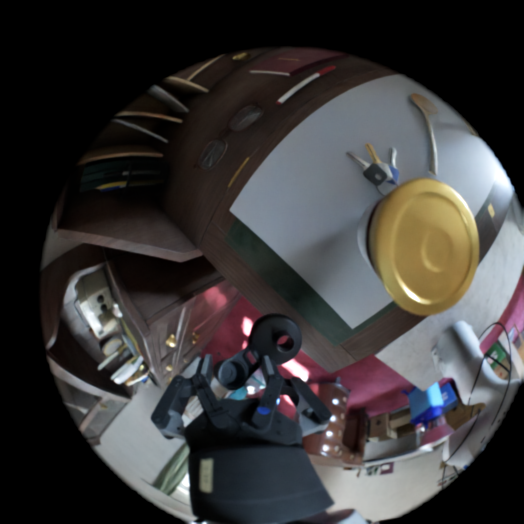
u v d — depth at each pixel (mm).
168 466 529
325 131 103
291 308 216
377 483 599
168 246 187
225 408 88
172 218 220
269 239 183
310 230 164
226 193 173
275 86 68
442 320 279
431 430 449
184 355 932
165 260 404
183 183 183
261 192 160
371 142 94
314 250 172
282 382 130
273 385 123
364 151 103
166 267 395
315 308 204
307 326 221
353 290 176
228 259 216
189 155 156
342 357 225
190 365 1863
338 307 191
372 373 1127
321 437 762
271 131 118
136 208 164
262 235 184
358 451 887
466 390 123
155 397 1186
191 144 144
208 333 1193
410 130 61
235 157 146
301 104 87
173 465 574
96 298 215
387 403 1248
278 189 153
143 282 309
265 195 161
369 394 1254
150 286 322
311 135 111
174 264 425
